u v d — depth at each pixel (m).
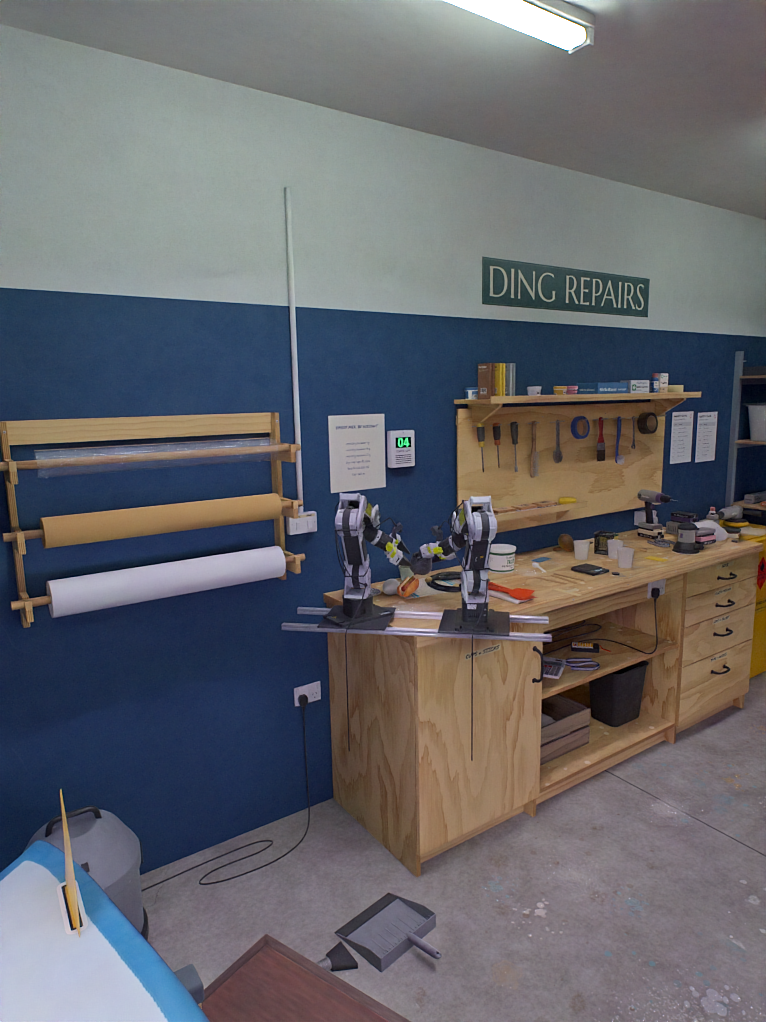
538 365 3.201
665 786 2.882
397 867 2.419
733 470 4.251
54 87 1.941
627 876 2.352
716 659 3.313
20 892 1.066
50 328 2.016
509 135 2.718
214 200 2.240
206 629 2.423
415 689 2.241
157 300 2.179
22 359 1.985
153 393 2.210
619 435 3.497
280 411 2.476
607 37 1.979
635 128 2.670
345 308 2.573
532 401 2.877
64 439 2.060
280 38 1.951
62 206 1.991
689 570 3.049
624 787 2.880
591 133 2.713
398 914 2.194
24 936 0.965
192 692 2.424
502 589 2.580
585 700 3.459
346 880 2.358
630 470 3.661
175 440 2.271
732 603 3.249
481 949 2.055
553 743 2.893
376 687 2.445
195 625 2.398
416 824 2.331
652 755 3.129
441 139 2.720
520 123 2.599
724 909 2.195
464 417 2.941
